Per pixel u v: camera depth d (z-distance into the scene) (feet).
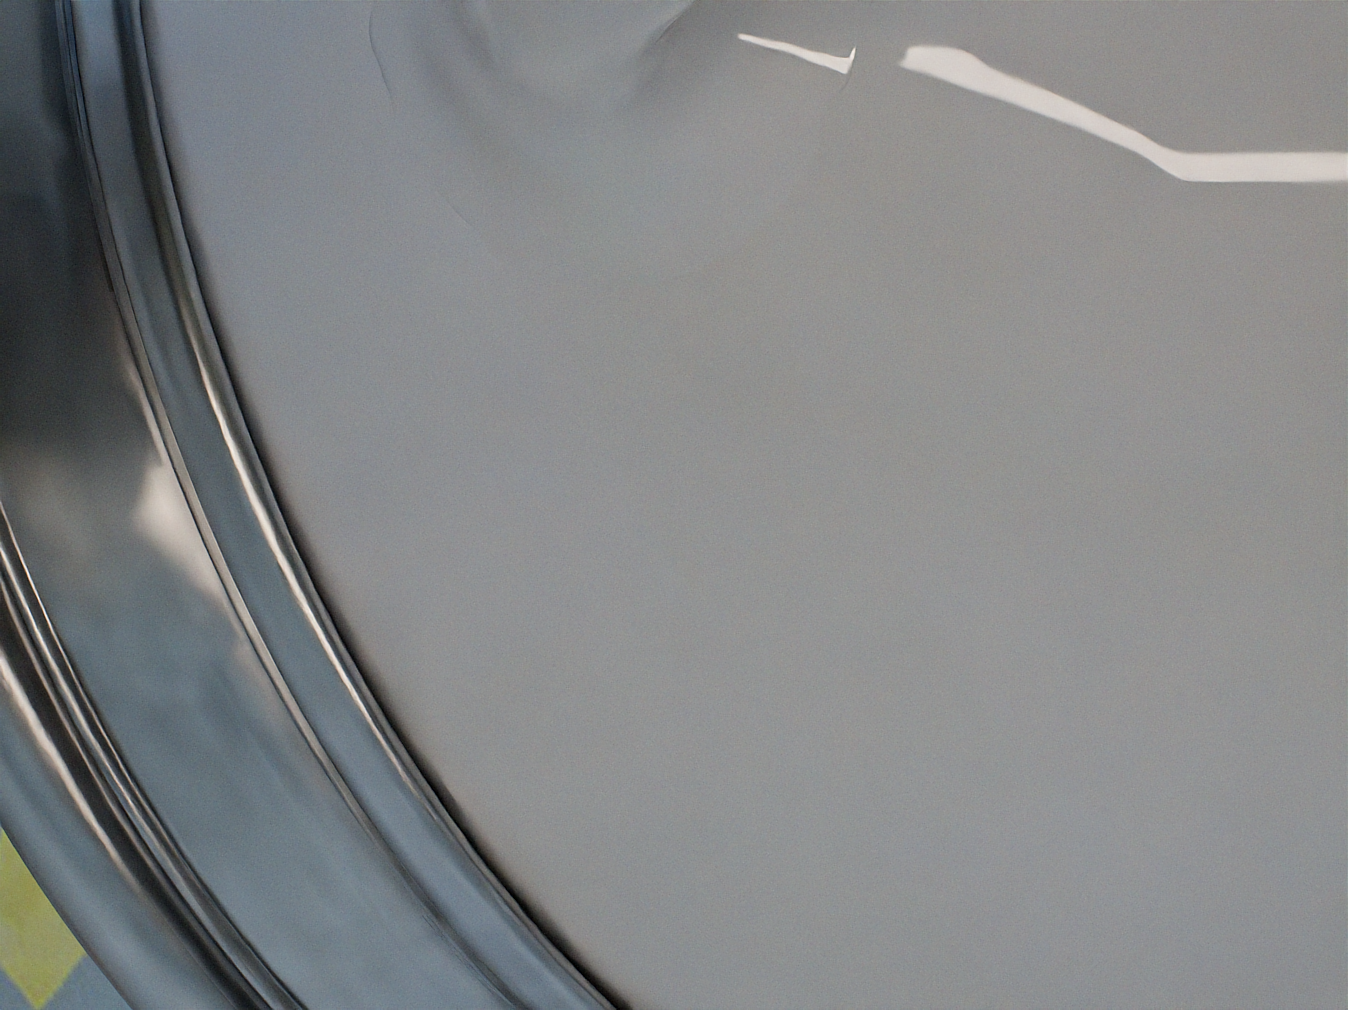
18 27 0.367
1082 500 0.308
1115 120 0.297
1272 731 0.315
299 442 0.355
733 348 0.319
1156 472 0.305
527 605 0.345
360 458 0.351
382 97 0.338
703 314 0.320
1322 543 0.304
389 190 0.339
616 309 0.325
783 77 0.308
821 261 0.311
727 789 0.345
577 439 0.333
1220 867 0.327
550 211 0.324
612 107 0.298
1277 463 0.302
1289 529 0.304
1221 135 0.295
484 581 0.347
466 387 0.339
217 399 0.355
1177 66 0.295
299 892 0.376
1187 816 0.324
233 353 0.358
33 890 0.810
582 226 0.323
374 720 0.361
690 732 0.343
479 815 0.366
